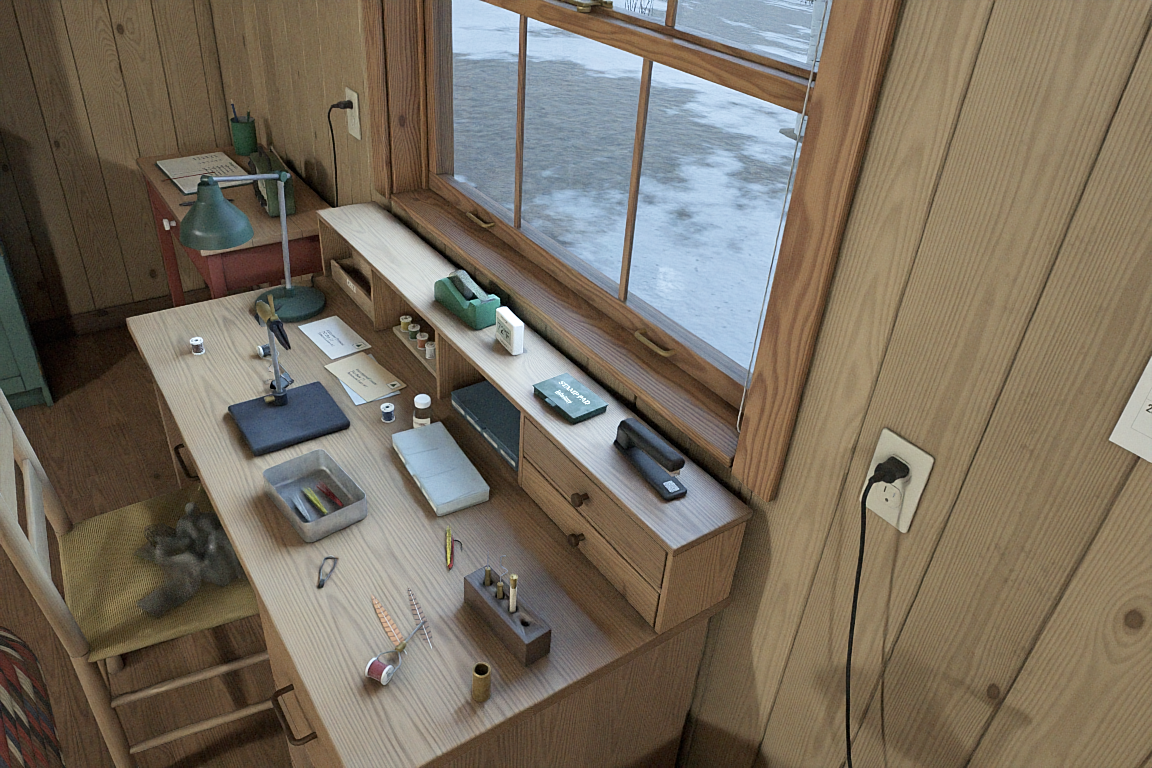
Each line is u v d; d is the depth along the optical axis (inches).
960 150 31.63
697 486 47.51
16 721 71.27
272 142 106.56
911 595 39.58
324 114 87.89
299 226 86.27
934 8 30.96
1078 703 33.76
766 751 52.84
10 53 103.16
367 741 40.17
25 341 102.89
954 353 34.21
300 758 53.38
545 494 53.68
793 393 41.50
